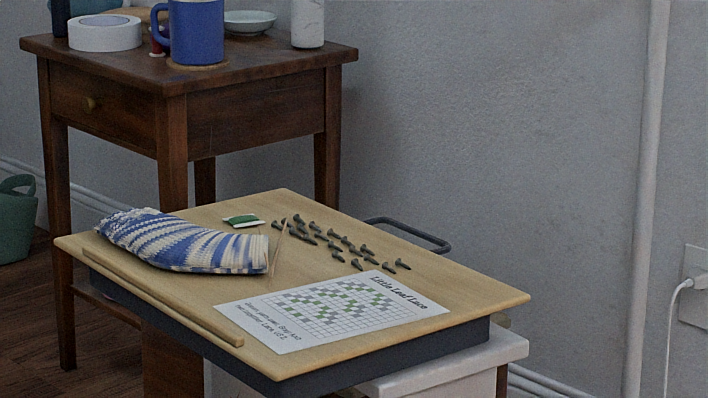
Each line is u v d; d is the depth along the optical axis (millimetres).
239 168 2652
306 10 2225
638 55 1941
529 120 2108
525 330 2205
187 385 1966
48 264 2998
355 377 1321
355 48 2264
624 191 2007
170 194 2109
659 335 2016
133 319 2311
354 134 2398
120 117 2173
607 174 2023
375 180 2384
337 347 1279
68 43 2277
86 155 3037
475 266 2255
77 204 3079
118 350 2589
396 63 2288
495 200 2193
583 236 2080
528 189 2139
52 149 2357
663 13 1670
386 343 1297
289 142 2529
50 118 2339
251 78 2131
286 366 1240
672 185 1945
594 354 2113
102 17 2297
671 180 1945
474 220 2235
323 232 1571
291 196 1690
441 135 2248
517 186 2153
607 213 2038
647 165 1729
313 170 2497
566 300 2130
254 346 1279
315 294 1395
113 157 2961
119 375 2489
